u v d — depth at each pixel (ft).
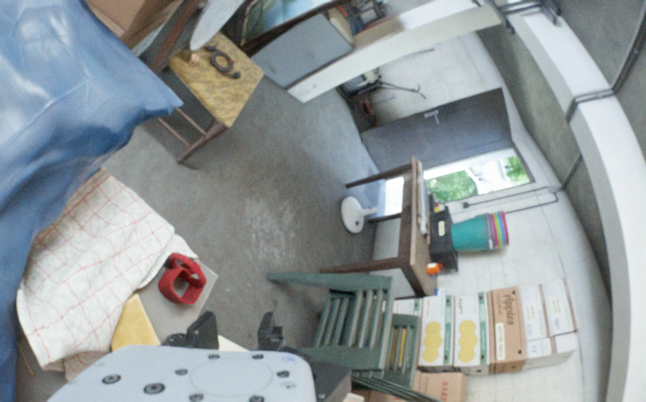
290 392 0.241
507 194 7.754
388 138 10.799
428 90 12.200
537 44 3.369
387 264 5.528
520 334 3.891
